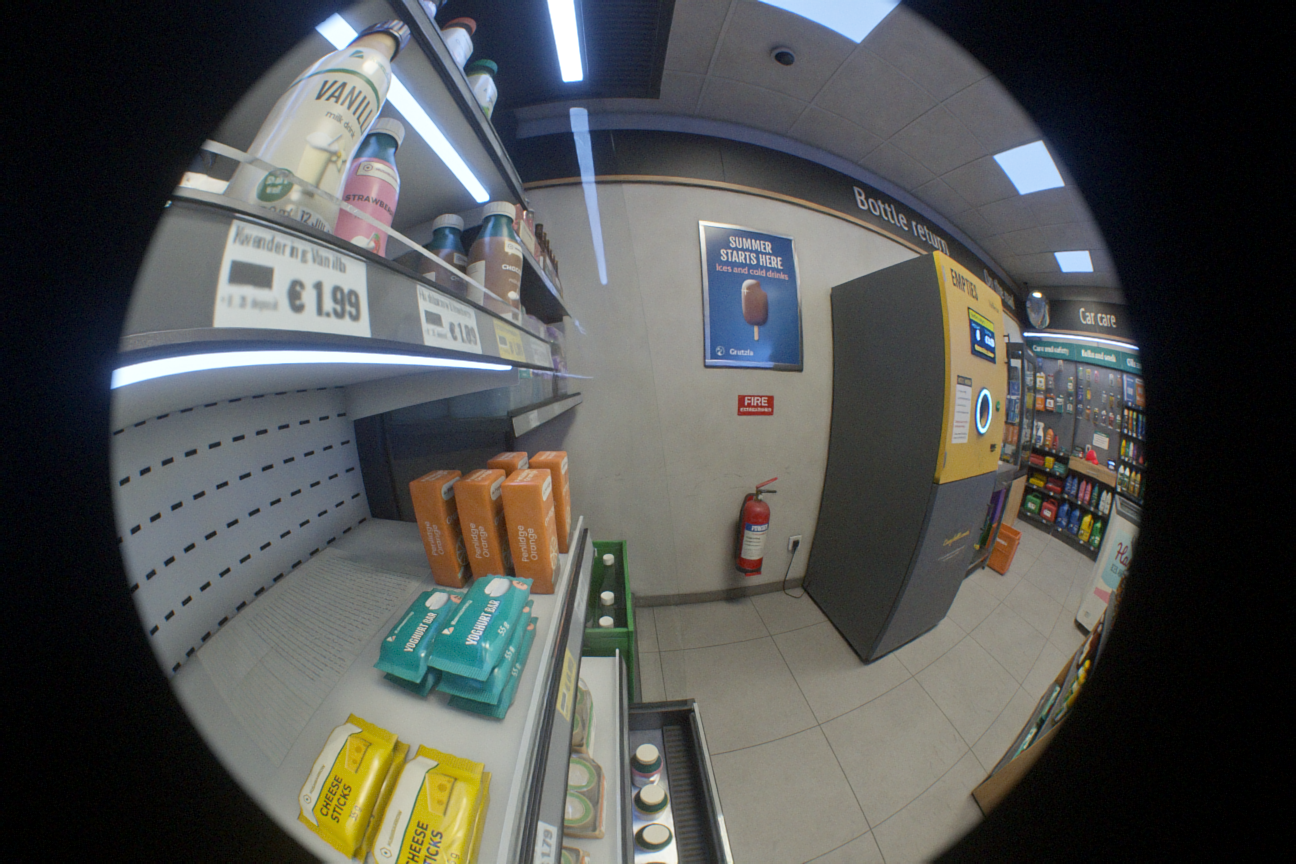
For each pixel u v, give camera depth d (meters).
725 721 0.848
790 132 1.035
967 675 0.509
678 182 1.171
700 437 1.451
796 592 1.609
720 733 0.794
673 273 1.294
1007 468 0.955
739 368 1.390
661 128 1.102
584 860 0.088
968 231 1.075
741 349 1.363
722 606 1.588
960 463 0.712
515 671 0.162
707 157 1.135
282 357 0.060
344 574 0.243
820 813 0.310
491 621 0.159
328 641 0.143
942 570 0.816
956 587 0.864
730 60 0.577
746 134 1.102
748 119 1.019
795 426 1.453
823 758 0.546
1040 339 1.043
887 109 0.482
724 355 1.368
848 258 1.268
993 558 1.091
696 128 1.100
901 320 0.849
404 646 0.139
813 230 1.238
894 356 0.927
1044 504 1.025
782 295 1.311
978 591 0.975
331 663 0.123
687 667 1.170
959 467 0.715
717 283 1.298
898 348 0.897
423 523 0.251
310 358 0.077
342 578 0.234
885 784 0.287
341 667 0.125
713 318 1.332
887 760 0.391
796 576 1.644
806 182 1.154
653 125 1.096
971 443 0.698
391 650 0.135
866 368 1.117
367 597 0.219
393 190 0.119
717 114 1.026
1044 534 0.925
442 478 0.258
